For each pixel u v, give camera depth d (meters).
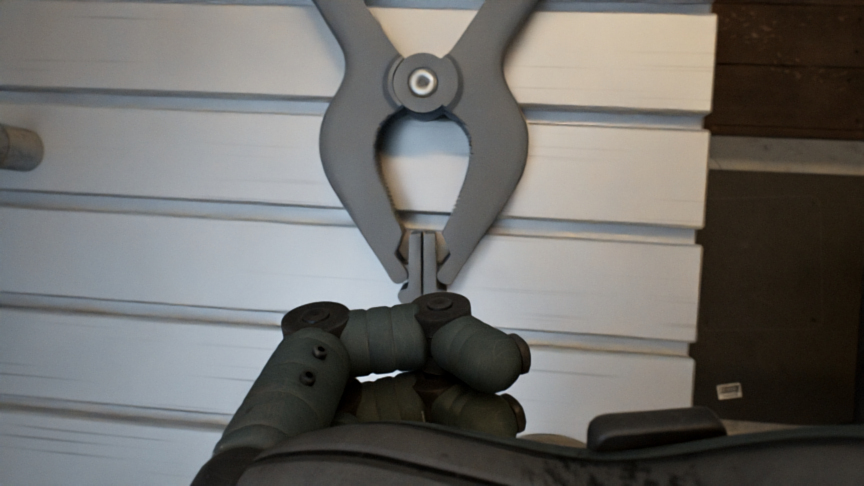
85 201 0.365
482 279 0.330
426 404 0.125
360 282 0.337
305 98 0.340
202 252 0.346
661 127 0.332
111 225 0.351
